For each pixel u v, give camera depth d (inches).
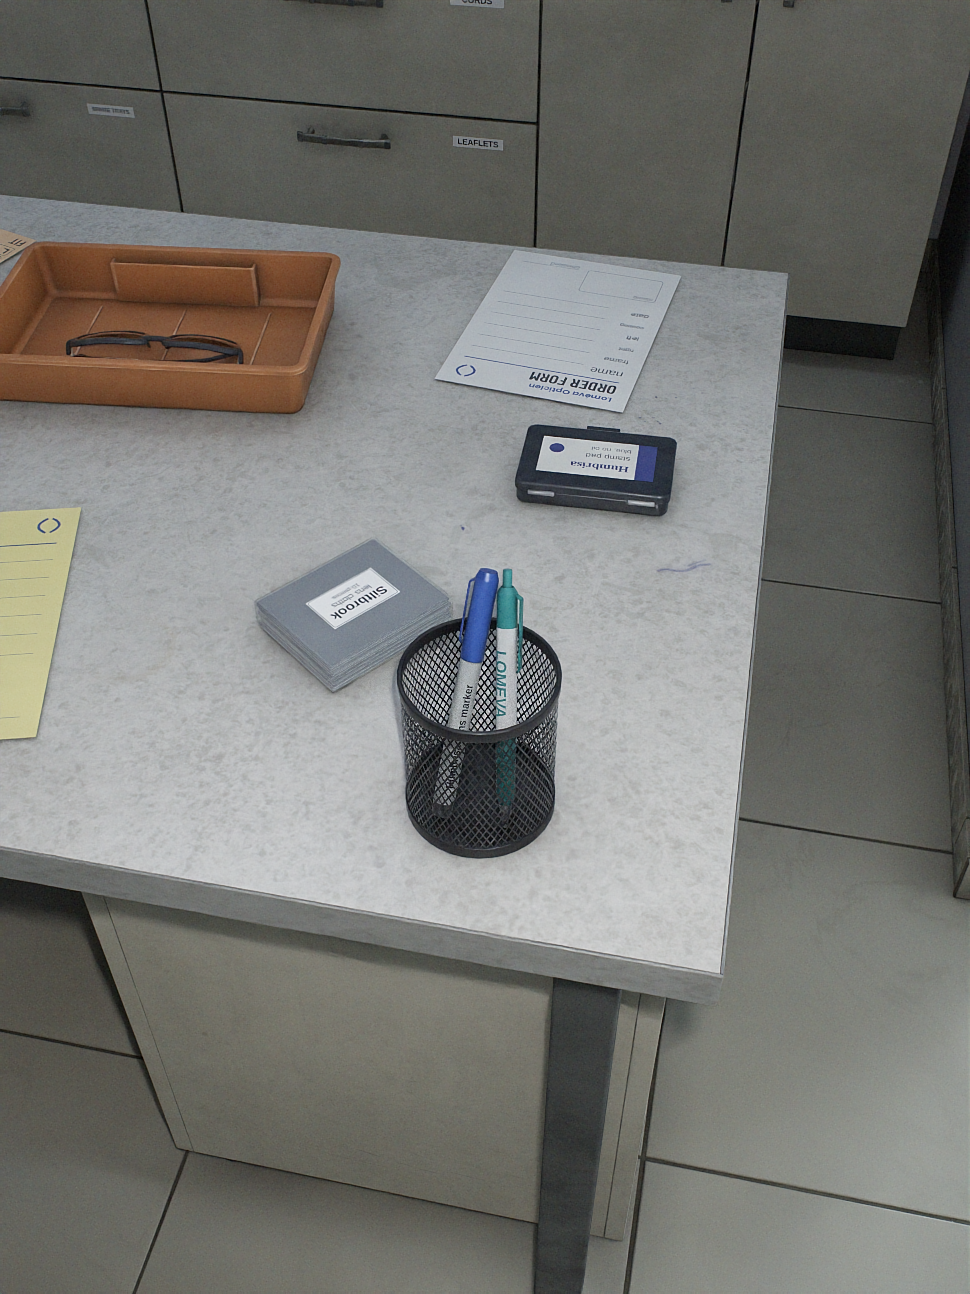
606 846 28.00
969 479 75.09
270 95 87.88
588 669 31.68
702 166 85.22
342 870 27.59
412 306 43.37
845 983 59.16
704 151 84.53
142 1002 43.55
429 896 27.13
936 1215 51.99
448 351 41.47
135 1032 45.19
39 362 38.04
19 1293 49.95
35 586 33.69
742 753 29.82
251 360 40.89
